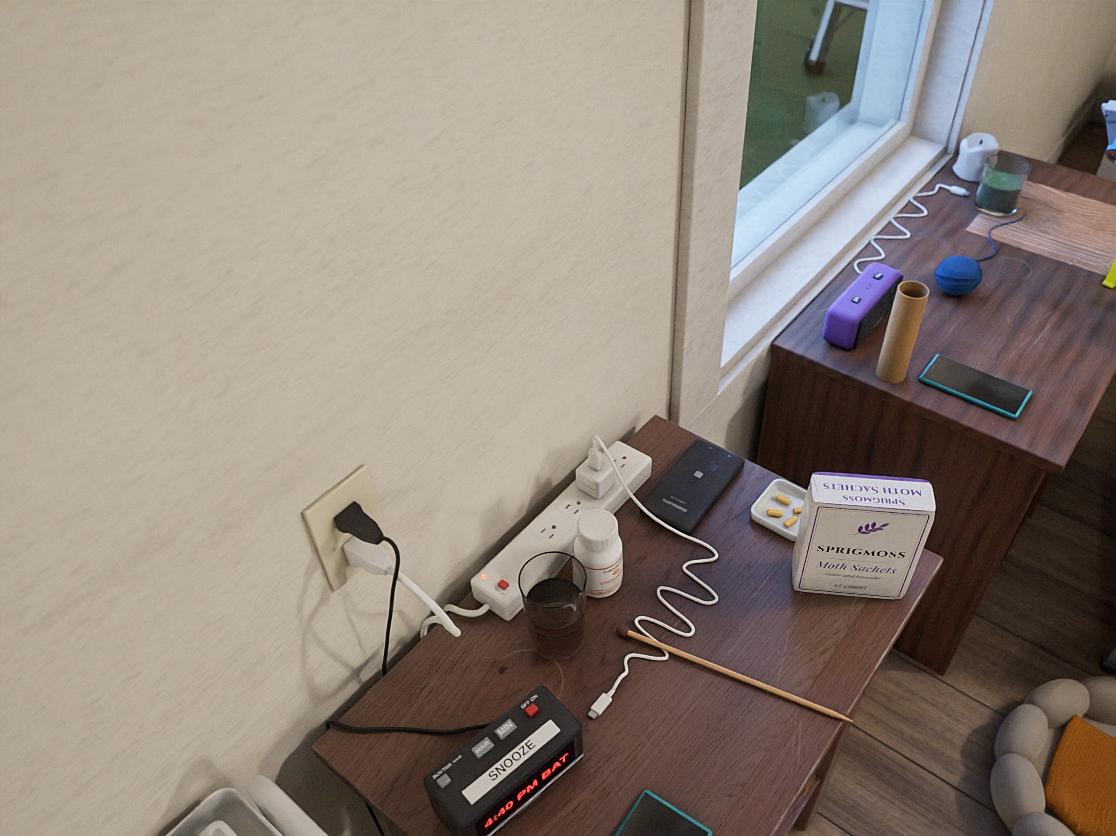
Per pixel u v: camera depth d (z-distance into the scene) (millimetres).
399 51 619
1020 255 1572
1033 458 1231
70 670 618
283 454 696
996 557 1390
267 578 742
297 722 865
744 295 1488
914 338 1288
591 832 788
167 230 537
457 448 885
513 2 686
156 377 575
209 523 665
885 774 1510
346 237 653
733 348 1389
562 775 822
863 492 866
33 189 465
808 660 902
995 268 1546
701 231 1069
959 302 1481
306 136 588
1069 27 2326
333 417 724
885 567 912
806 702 862
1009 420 1275
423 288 744
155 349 565
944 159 1833
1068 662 1645
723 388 1354
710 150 1001
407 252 711
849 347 1390
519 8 694
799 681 886
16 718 598
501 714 875
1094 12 2513
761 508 1046
